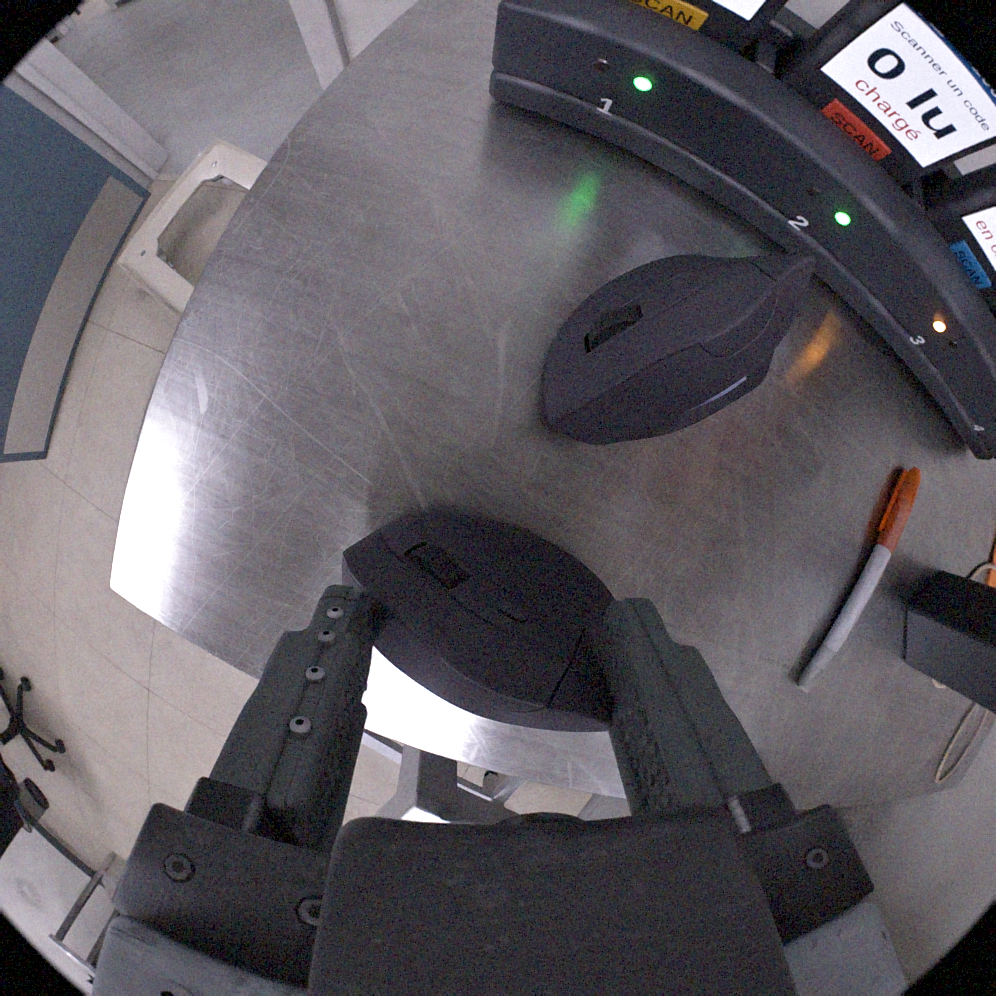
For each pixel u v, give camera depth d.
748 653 0.189
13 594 0.998
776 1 0.053
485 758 0.185
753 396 0.175
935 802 0.445
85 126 0.472
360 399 0.165
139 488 0.162
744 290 0.102
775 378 0.175
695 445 0.176
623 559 0.179
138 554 0.165
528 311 0.166
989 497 0.199
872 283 0.140
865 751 0.210
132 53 0.732
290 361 0.162
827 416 0.179
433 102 0.151
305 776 0.060
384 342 0.164
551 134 0.157
